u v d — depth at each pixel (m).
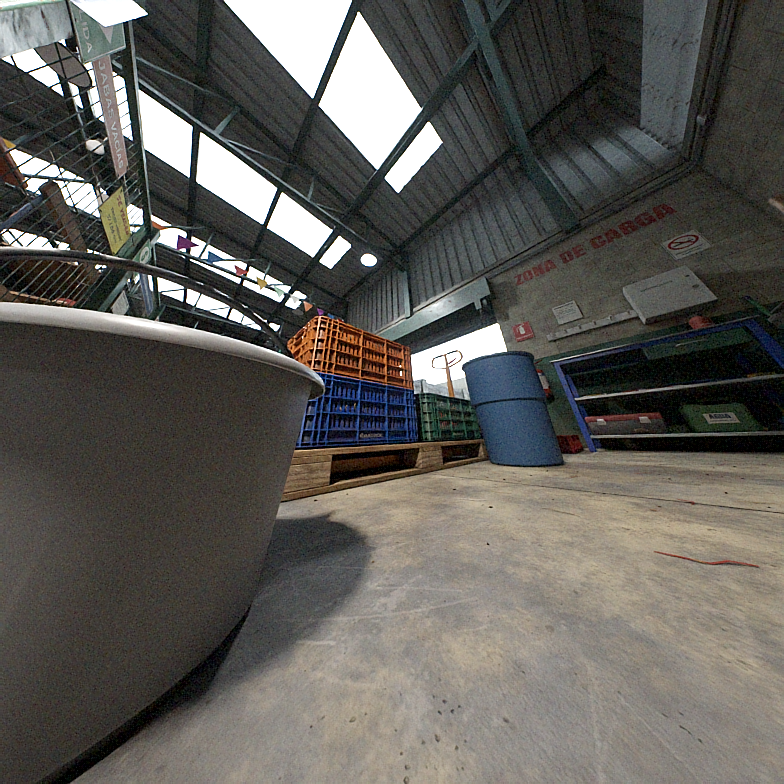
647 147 2.303
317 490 0.557
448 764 0.092
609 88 2.687
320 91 2.875
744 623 0.153
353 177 3.807
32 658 0.091
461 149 3.398
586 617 0.162
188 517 0.133
